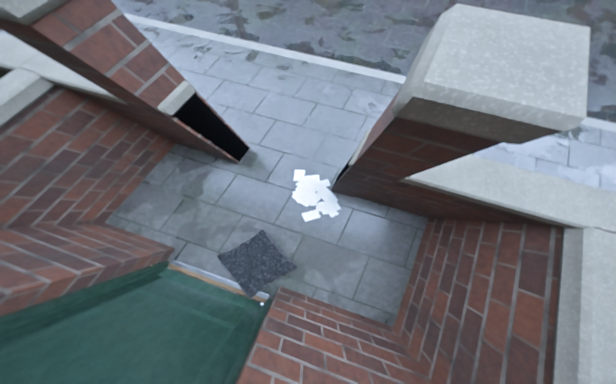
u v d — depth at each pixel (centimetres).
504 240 65.4
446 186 50.3
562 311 44.1
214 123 86.2
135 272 85.3
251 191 119.1
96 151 91.0
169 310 74.6
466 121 21.5
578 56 20.3
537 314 48.4
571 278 45.4
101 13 39.3
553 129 18.9
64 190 87.2
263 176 122.7
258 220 112.9
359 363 62.1
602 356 37.9
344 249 107.4
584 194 49.6
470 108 19.6
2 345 46.1
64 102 73.6
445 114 21.5
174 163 125.7
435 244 96.3
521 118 19.0
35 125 69.8
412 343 79.2
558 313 44.5
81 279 64.5
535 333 47.1
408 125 27.4
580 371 37.9
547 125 18.8
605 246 45.2
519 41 21.1
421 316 81.9
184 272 103.1
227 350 64.3
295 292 98.8
